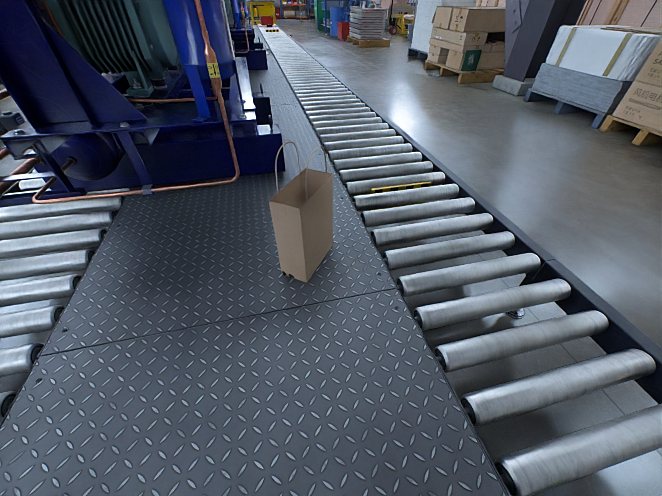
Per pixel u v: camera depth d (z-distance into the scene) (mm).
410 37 7090
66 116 663
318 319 691
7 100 3023
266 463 479
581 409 793
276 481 461
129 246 885
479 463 480
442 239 1340
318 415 534
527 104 2999
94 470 470
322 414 535
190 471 470
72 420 525
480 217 1008
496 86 3474
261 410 539
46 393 560
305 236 679
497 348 640
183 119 692
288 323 682
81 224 1002
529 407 558
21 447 493
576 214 1498
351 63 4702
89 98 638
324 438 506
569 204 1569
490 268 825
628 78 2246
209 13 580
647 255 1264
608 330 715
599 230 1397
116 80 1021
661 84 2021
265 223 977
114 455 485
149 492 450
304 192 787
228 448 494
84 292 749
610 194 1651
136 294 745
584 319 692
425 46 4822
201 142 1098
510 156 2031
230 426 519
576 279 801
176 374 589
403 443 501
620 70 2256
